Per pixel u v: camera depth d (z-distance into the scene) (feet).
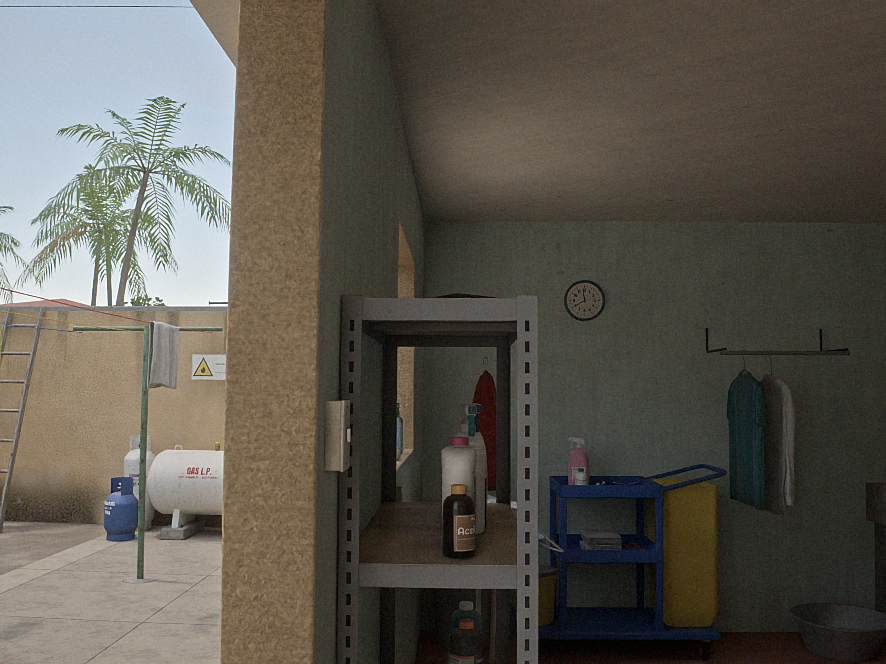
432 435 14.611
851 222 14.641
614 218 14.614
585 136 9.960
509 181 12.133
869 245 14.627
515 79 8.160
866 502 14.084
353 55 5.101
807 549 14.187
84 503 25.228
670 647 13.293
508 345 7.120
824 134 9.693
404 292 12.210
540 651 13.136
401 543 5.085
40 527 24.282
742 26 6.862
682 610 12.687
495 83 8.273
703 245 14.738
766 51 7.358
